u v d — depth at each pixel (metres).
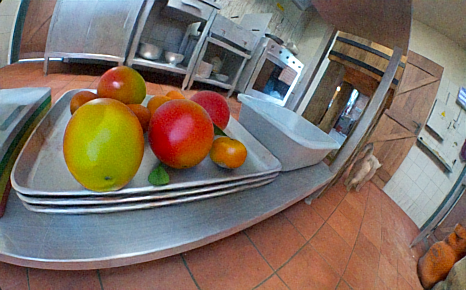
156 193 0.157
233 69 1.960
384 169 1.562
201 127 0.188
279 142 0.384
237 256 0.355
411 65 1.168
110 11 0.599
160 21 1.304
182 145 0.173
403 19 0.209
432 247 0.377
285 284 0.315
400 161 1.381
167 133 0.167
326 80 0.735
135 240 0.132
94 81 0.789
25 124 0.079
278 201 0.311
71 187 0.104
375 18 0.314
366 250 0.518
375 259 0.470
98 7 0.510
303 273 0.359
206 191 0.220
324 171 0.581
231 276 0.297
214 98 0.291
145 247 0.132
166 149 0.170
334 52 0.663
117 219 0.139
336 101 0.975
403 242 0.671
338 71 0.680
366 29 0.417
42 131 0.100
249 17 1.683
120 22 0.712
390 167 1.493
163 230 0.163
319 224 0.593
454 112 0.752
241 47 1.620
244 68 1.805
